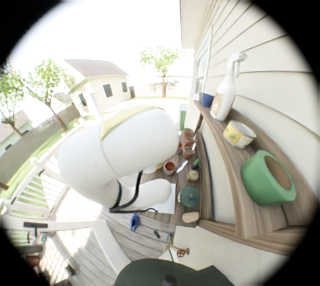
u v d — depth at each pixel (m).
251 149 0.131
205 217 0.251
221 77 0.317
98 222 0.618
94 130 0.056
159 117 0.069
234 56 0.086
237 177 0.091
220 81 0.338
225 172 0.287
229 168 0.115
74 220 0.636
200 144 0.609
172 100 5.937
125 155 0.059
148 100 6.359
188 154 0.528
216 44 0.232
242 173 0.089
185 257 0.234
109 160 0.056
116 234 0.642
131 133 0.059
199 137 0.660
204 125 0.691
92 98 0.795
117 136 0.057
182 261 0.229
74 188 0.053
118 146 0.056
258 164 0.060
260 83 0.088
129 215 0.866
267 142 0.084
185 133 0.737
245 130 0.130
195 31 0.442
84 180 0.053
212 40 0.252
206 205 0.288
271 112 0.080
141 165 0.072
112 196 0.109
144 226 0.758
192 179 0.411
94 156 0.051
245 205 0.057
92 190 0.068
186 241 0.352
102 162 0.054
